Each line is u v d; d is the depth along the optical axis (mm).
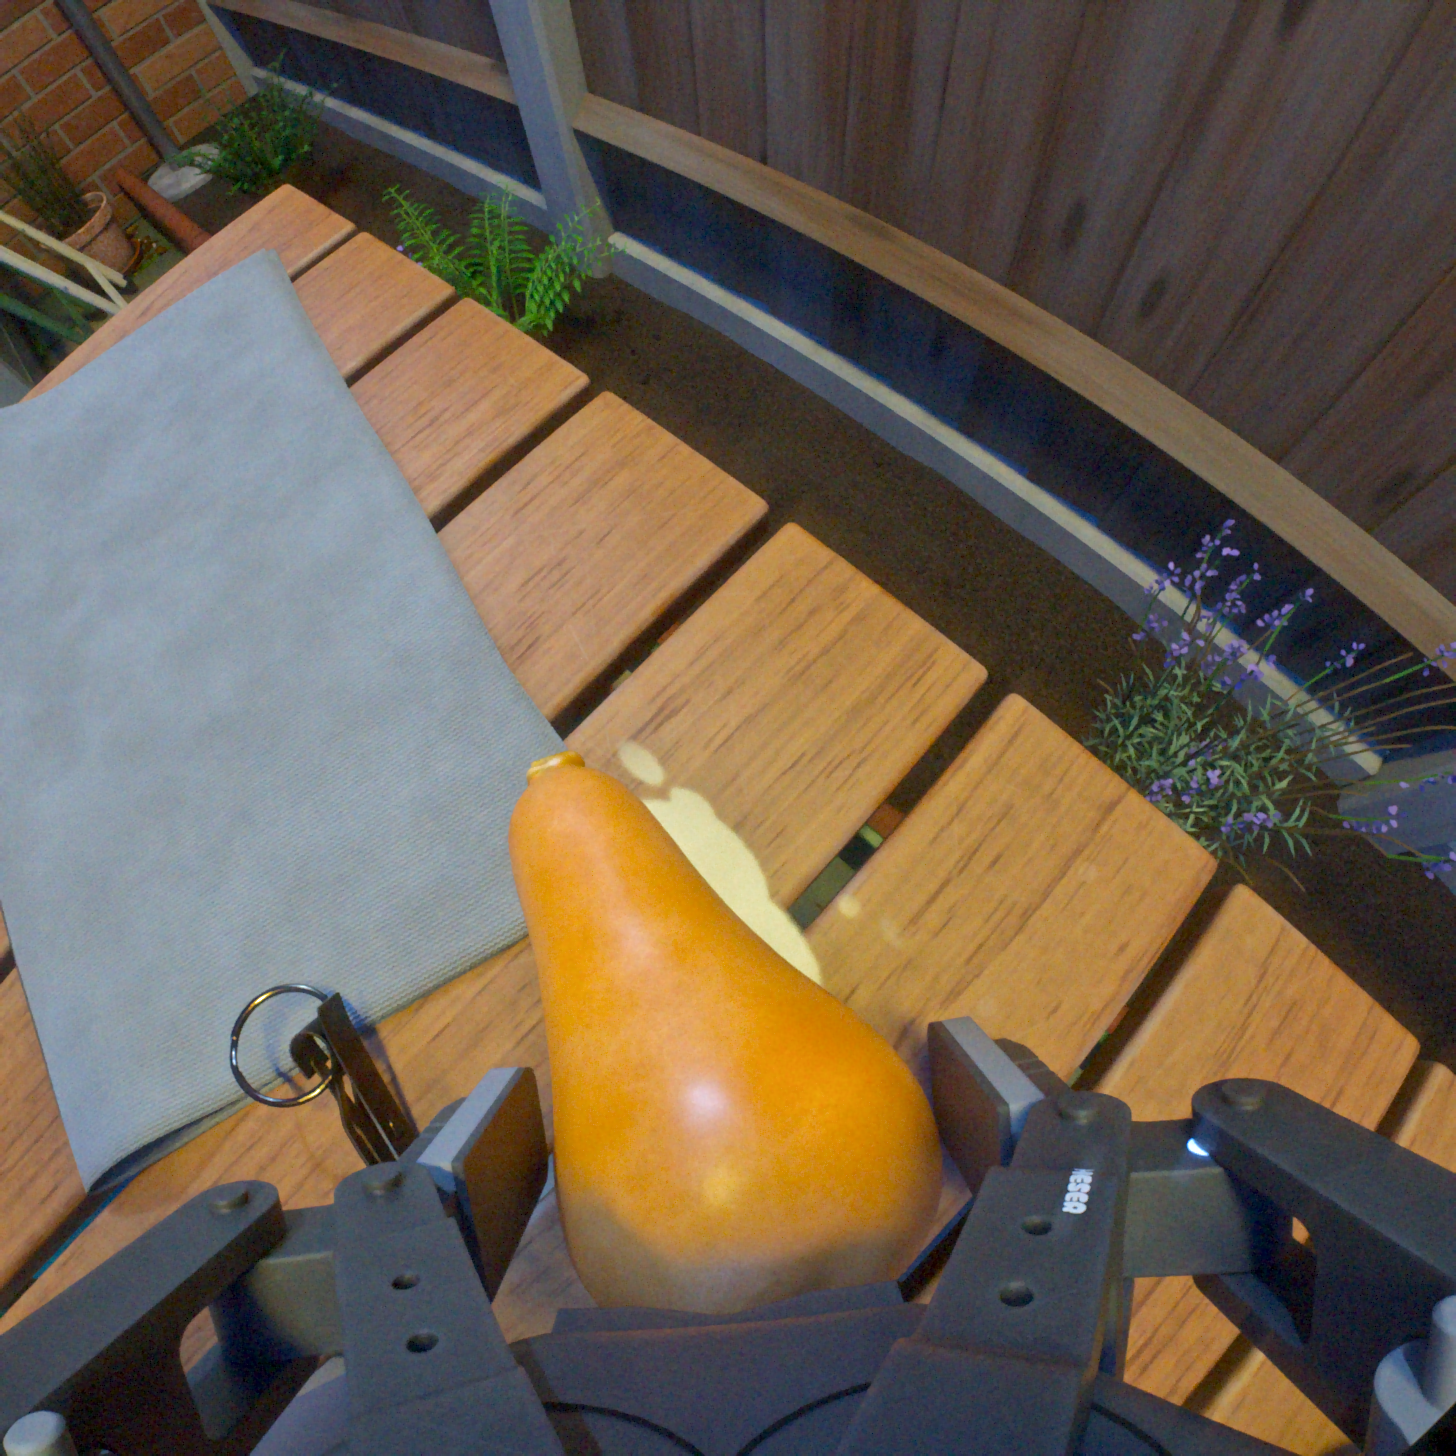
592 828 144
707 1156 97
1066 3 424
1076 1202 54
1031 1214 55
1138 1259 69
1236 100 392
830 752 182
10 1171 156
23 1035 170
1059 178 540
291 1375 68
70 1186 155
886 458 961
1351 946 696
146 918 178
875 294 813
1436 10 264
